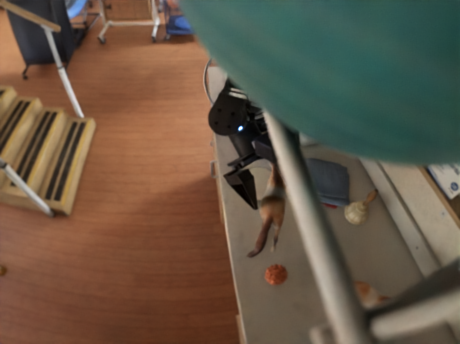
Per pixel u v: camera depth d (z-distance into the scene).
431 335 0.233
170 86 2.333
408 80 0.074
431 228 0.439
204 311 0.743
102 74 2.377
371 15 0.071
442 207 0.428
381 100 0.085
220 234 1.160
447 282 0.101
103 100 2.055
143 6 2.988
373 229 0.553
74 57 2.574
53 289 0.656
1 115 1.306
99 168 1.448
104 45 2.860
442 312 0.055
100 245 0.974
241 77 0.150
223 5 0.115
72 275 0.764
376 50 0.075
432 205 0.461
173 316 0.698
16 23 1.981
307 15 0.084
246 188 0.385
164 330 0.623
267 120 0.270
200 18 0.146
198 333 0.633
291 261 0.490
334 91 0.097
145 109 2.031
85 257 0.882
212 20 0.133
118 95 2.140
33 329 0.437
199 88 2.344
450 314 0.051
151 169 1.520
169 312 0.714
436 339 0.221
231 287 0.875
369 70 0.081
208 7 0.129
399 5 0.064
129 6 2.954
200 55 2.842
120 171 1.462
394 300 0.102
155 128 1.858
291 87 0.114
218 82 1.181
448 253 0.357
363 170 0.755
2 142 1.139
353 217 0.585
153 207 1.268
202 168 1.577
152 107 2.062
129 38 3.054
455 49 0.060
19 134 1.265
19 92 1.929
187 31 3.071
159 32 3.245
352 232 0.554
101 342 0.497
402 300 0.100
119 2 2.908
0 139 1.153
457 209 0.359
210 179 1.503
